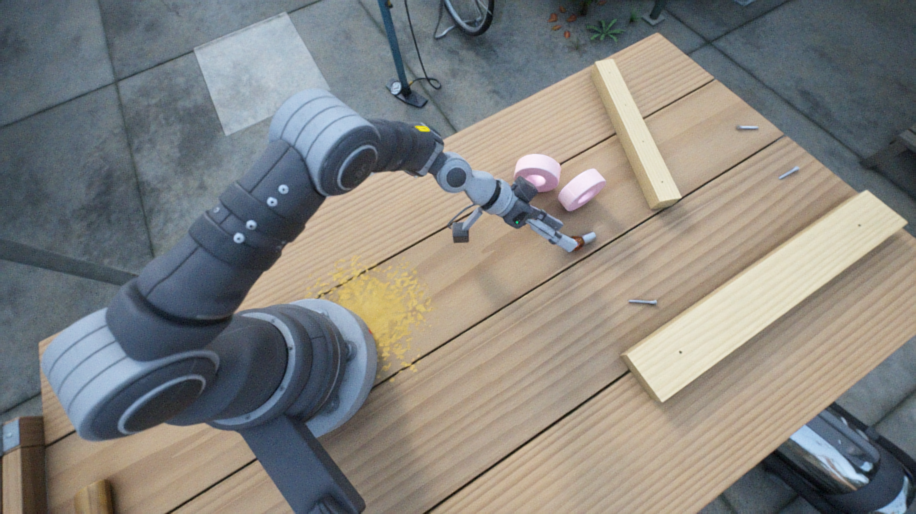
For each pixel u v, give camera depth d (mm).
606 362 432
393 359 446
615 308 458
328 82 1694
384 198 543
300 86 1692
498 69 1673
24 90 1777
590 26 1747
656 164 511
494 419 413
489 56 1711
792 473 853
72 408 175
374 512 383
